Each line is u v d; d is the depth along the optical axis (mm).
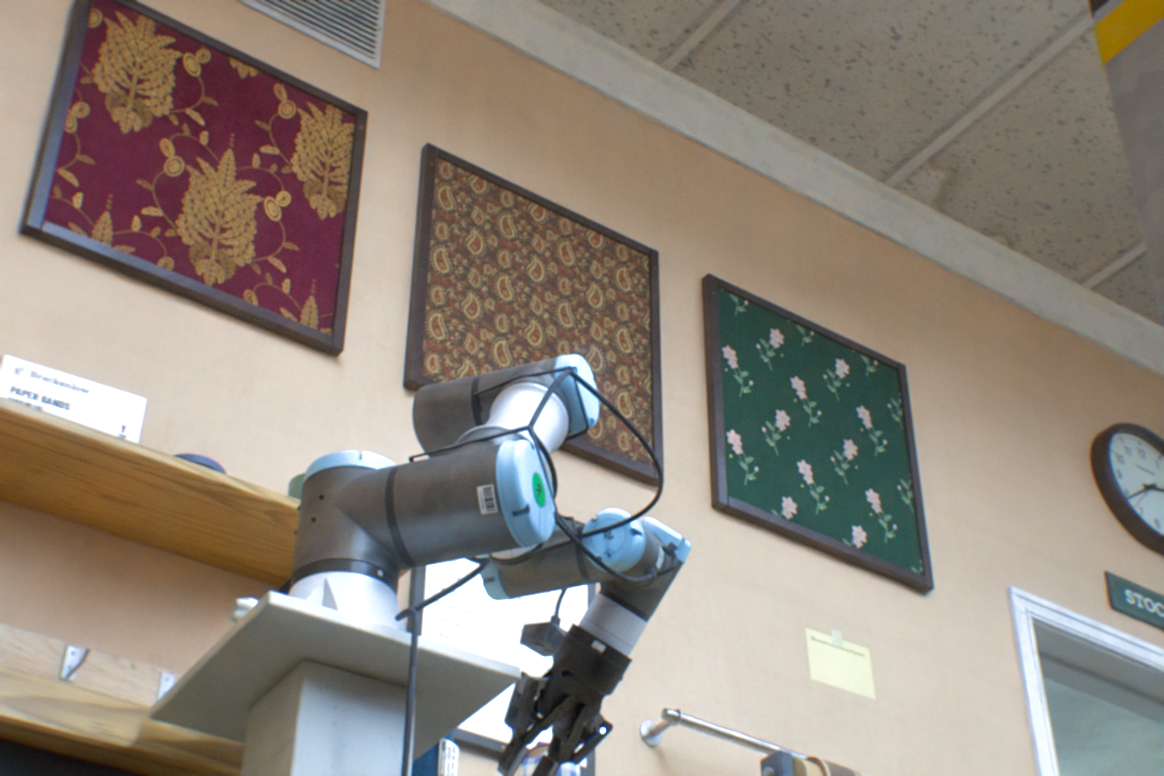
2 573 2459
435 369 3078
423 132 3393
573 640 1961
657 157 3780
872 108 3920
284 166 3113
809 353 3712
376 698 1471
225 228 2965
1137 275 4351
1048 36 3763
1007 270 4281
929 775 3314
